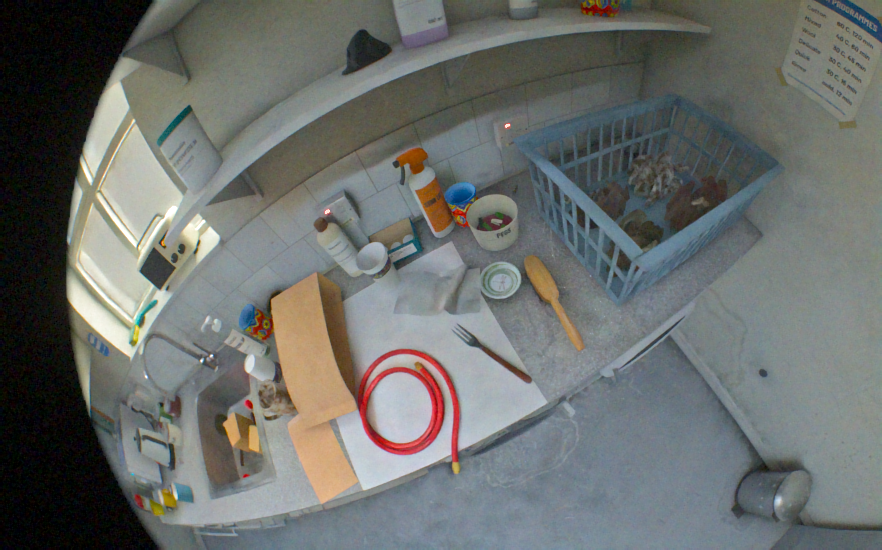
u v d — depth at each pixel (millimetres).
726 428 1196
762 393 971
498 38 343
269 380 457
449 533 993
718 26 478
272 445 449
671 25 442
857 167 359
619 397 1352
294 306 545
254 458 535
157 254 281
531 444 1252
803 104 416
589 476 1151
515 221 685
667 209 714
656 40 675
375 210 701
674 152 904
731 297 974
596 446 1229
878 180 315
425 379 555
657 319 614
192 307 433
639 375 1403
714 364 1239
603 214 458
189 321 440
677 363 1418
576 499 1092
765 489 795
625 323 615
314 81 372
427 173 601
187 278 375
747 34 427
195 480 282
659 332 862
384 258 598
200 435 399
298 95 339
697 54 594
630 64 753
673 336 1472
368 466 457
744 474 1038
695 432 1212
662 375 1392
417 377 556
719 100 633
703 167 825
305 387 486
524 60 608
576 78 716
